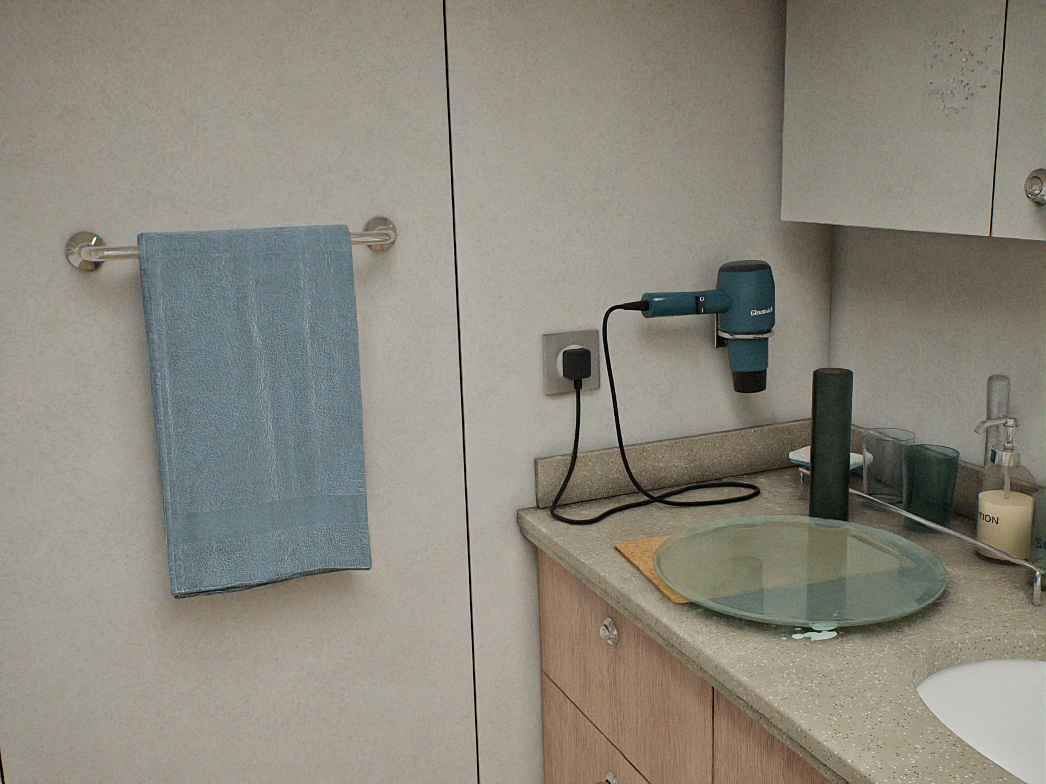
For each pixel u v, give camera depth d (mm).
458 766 1570
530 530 1481
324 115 1319
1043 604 1170
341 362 1306
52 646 1316
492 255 1438
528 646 1577
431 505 1474
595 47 1439
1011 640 1114
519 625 1564
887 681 1015
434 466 1464
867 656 1064
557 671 1528
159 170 1259
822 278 1654
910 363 1527
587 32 1430
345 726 1487
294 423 1304
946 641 1094
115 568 1326
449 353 1441
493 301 1452
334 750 1488
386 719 1510
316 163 1326
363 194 1356
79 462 1287
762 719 1011
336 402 1314
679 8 1475
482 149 1405
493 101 1398
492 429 1487
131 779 1385
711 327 1594
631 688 1315
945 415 1477
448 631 1521
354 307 1302
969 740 1110
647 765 1299
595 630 1392
